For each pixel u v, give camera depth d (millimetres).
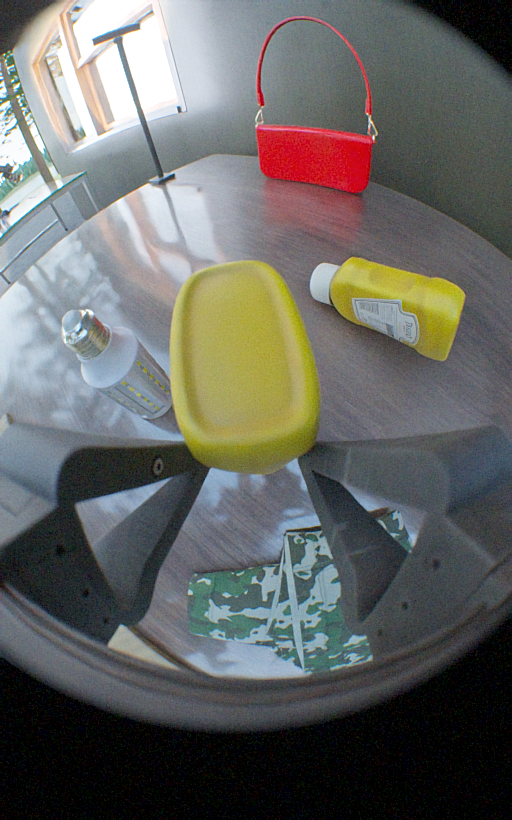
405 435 163
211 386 60
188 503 67
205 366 63
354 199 375
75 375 247
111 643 69
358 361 208
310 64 278
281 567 118
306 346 61
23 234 3418
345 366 207
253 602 102
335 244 301
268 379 59
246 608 99
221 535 147
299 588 102
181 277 304
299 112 432
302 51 248
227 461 53
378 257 279
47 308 333
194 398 59
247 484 168
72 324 116
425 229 310
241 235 338
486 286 227
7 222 1110
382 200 371
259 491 163
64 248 452
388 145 363
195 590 113
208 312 73
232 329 68
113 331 146
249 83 413
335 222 333
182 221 393
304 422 51
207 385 60
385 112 292
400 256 276
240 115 535
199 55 359
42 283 387
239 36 256
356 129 383
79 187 1849
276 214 362
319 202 374
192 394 59
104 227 456
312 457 73
